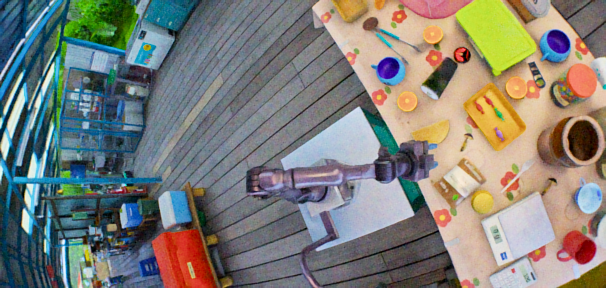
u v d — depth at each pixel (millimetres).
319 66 1959
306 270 661
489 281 561
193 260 2324
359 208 1024
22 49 1620
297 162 1249
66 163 6220
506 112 575
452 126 687
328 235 873
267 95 2321
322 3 1027
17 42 1483
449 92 694
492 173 600
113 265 9139
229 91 2730
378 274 1543
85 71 3940
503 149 582
